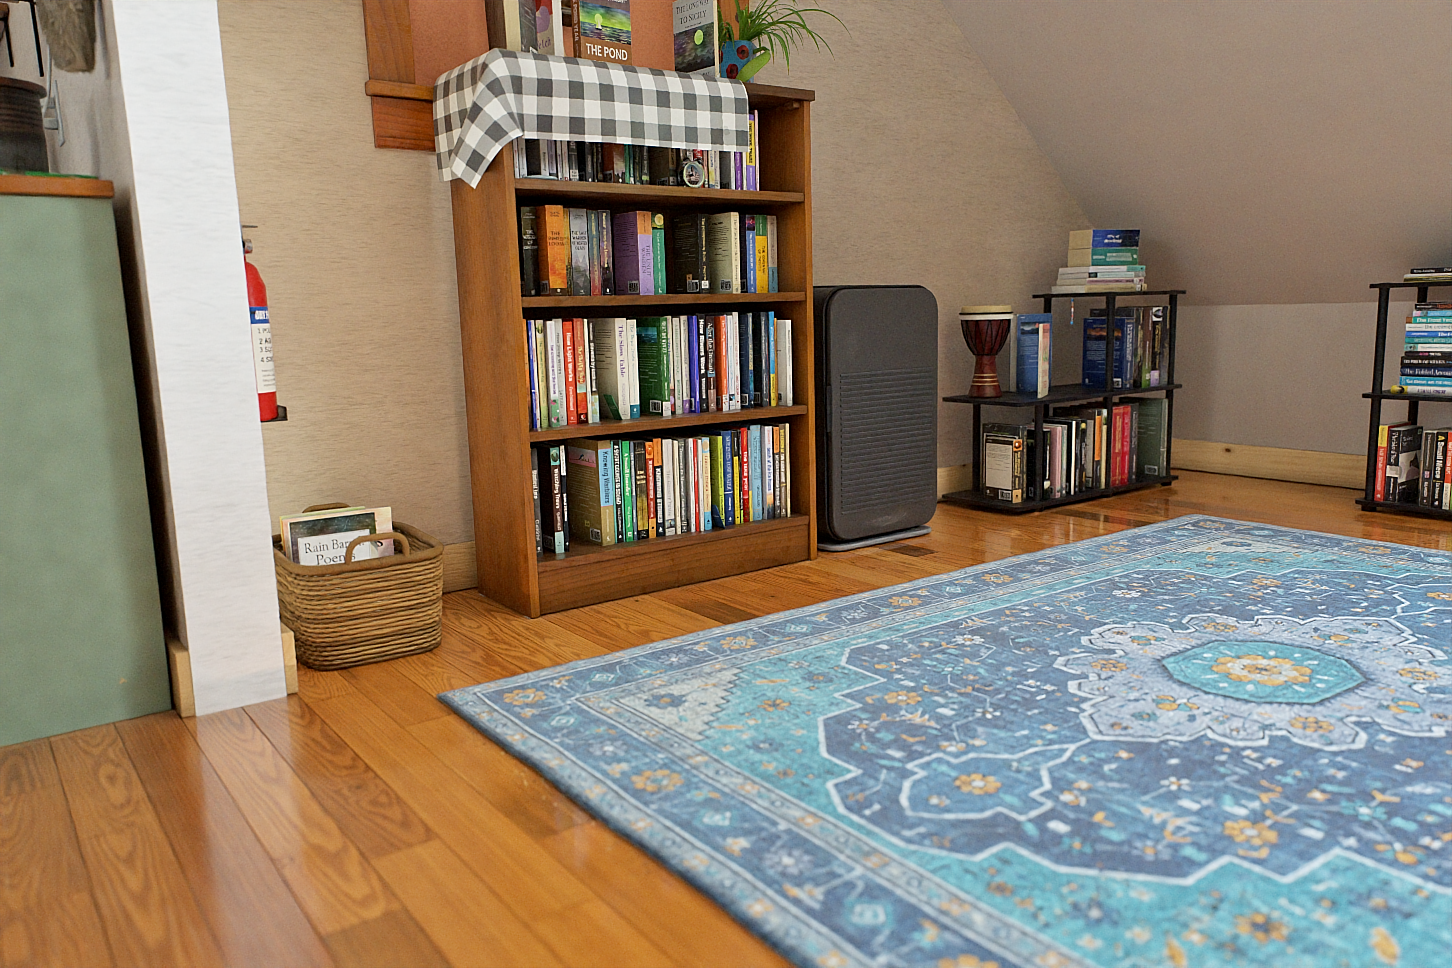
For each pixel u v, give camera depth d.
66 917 1.119
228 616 1.676
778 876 1.135
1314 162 2.869
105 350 1.589
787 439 2.499
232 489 1.658
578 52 2.213
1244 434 3.570
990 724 1.530
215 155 1.594
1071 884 1.111
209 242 1.602
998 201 3.279
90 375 1.581
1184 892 1.092
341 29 2.111
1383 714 1.536
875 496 2.670
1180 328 3.708
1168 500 3.188
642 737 1.515
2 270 1.507
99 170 1.801
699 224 2.381
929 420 2.753
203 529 1.641
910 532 2.765
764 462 2.483
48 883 1.188
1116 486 3.271
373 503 2.250
